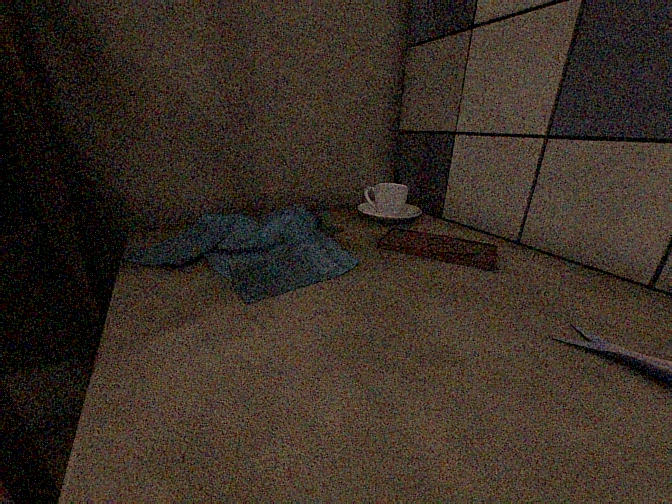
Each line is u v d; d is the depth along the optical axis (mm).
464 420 176
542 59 387
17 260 312
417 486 142
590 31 342
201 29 432
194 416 173
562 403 189
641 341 248
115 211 457
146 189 466
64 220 387
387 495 139
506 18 426
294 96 525
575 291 324
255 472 146
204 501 134
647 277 333
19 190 398
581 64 354
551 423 175
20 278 309
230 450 156
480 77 463
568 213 390
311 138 565
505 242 462
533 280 345
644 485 146
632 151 327
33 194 364
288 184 574
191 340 234
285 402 184
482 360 222
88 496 135
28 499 206
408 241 426
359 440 163
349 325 257
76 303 425
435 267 371
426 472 148
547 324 266
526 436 167
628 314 285
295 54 502
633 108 321
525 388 199
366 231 493
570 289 328
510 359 224
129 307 273
